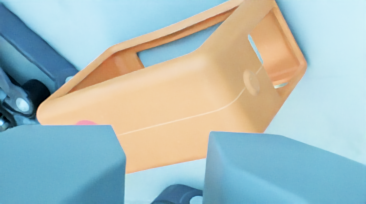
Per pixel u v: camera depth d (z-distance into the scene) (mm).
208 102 176
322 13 201
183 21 217
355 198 71
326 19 201
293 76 203
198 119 181
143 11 233
